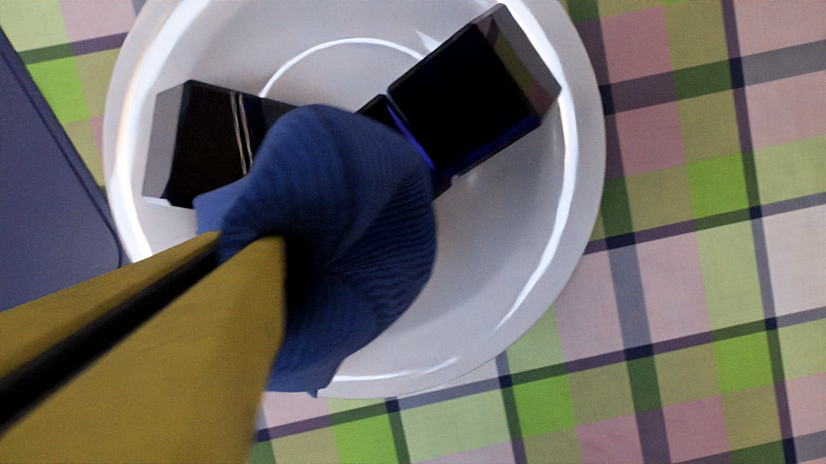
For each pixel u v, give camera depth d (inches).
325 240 4.53
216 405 2.04
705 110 13.98
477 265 13.32
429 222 6.16
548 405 14.47
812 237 14.45
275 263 4.19
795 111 14.11
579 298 14.25
